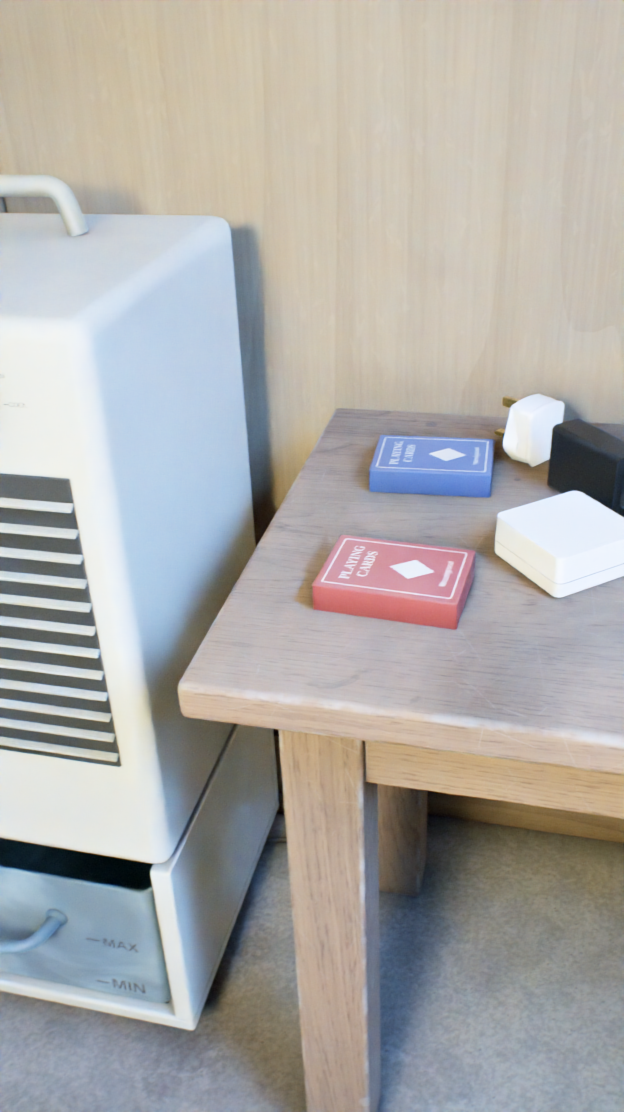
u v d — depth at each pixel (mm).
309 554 703
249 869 1051
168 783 791
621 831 1136
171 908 834
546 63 775
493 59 783
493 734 545
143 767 759
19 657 727
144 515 697
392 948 1039
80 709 738
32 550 673
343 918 719
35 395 613
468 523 731
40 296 635
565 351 884
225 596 890
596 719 541
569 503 684
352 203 864
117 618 690
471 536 715
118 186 907
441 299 887
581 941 1036
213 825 916
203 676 588
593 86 775
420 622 622
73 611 692
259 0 802
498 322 885
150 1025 975
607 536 644
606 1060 925
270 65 824
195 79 844
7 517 664
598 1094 898
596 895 1085
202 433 795
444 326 899
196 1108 903
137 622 703
